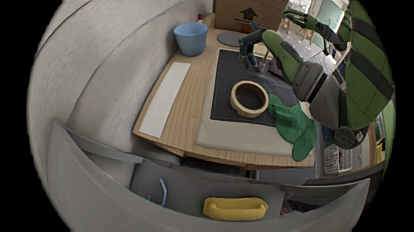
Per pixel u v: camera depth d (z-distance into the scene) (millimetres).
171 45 350
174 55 374
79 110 96
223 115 271
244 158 228
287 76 132
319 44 2351
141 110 271
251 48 219
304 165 214
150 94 295
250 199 212
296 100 303
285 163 220
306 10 1624
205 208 202
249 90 308
